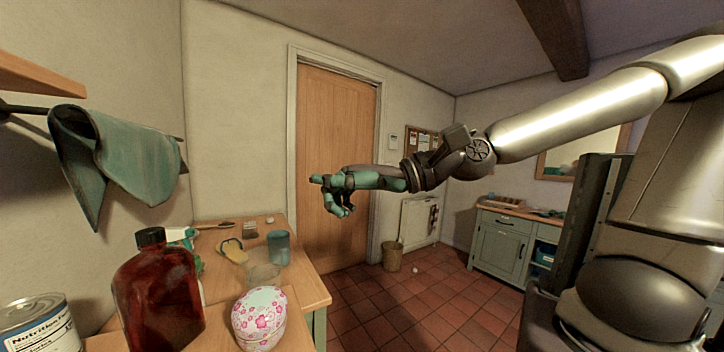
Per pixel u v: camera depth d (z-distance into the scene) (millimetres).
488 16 999
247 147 1194
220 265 656
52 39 294
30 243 257
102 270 393
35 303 194
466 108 2221
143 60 586
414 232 2095
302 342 283
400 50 1424
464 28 1117
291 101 1276
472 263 1841
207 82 1017
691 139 182
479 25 1077
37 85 163
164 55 736
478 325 1198
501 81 1791
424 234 2220
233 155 1157
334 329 1165
